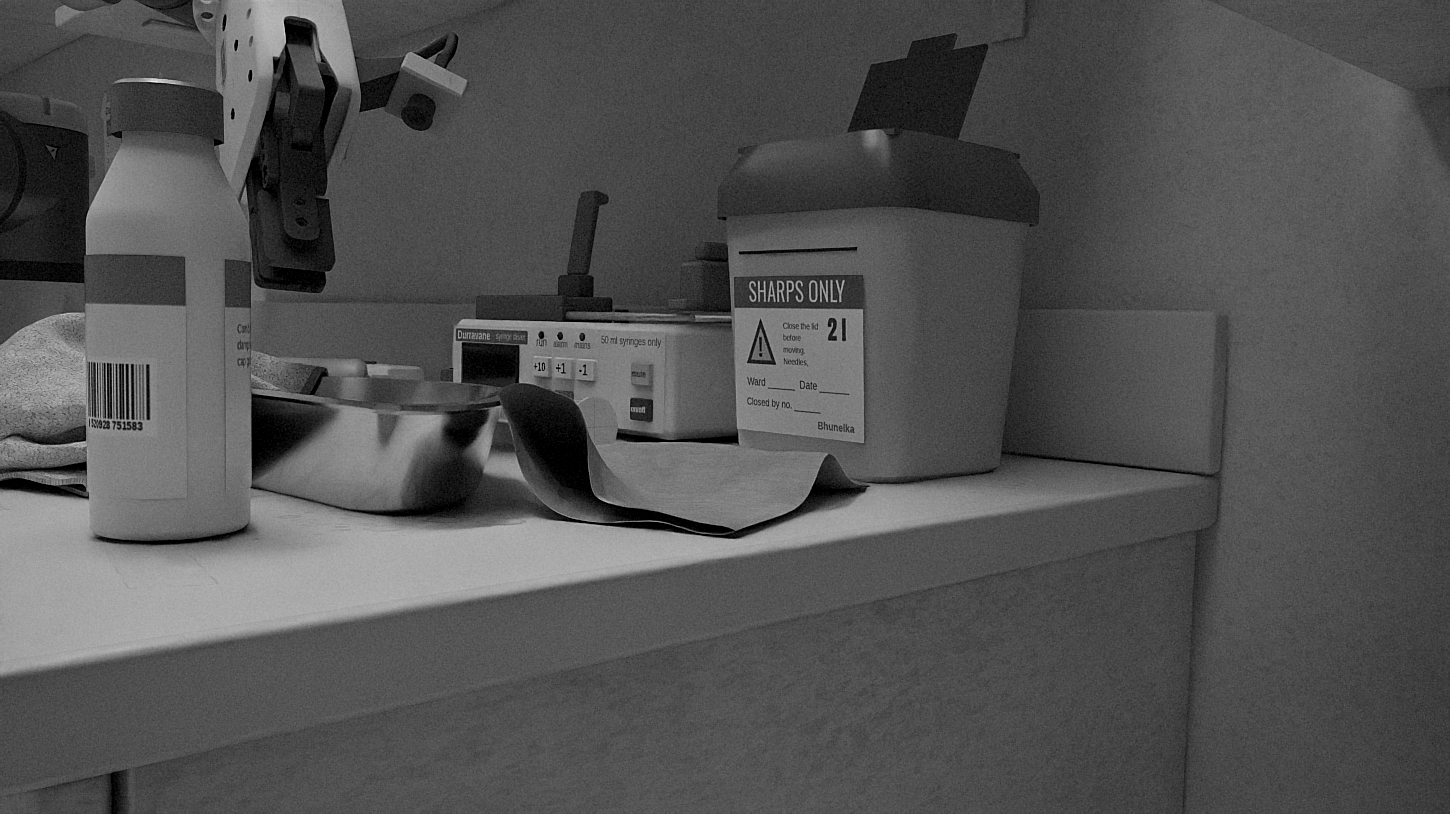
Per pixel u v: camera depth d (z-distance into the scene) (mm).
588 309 881
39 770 262
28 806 275
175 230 384
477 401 463
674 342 727
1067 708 585
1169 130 680
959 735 523
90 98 2098
